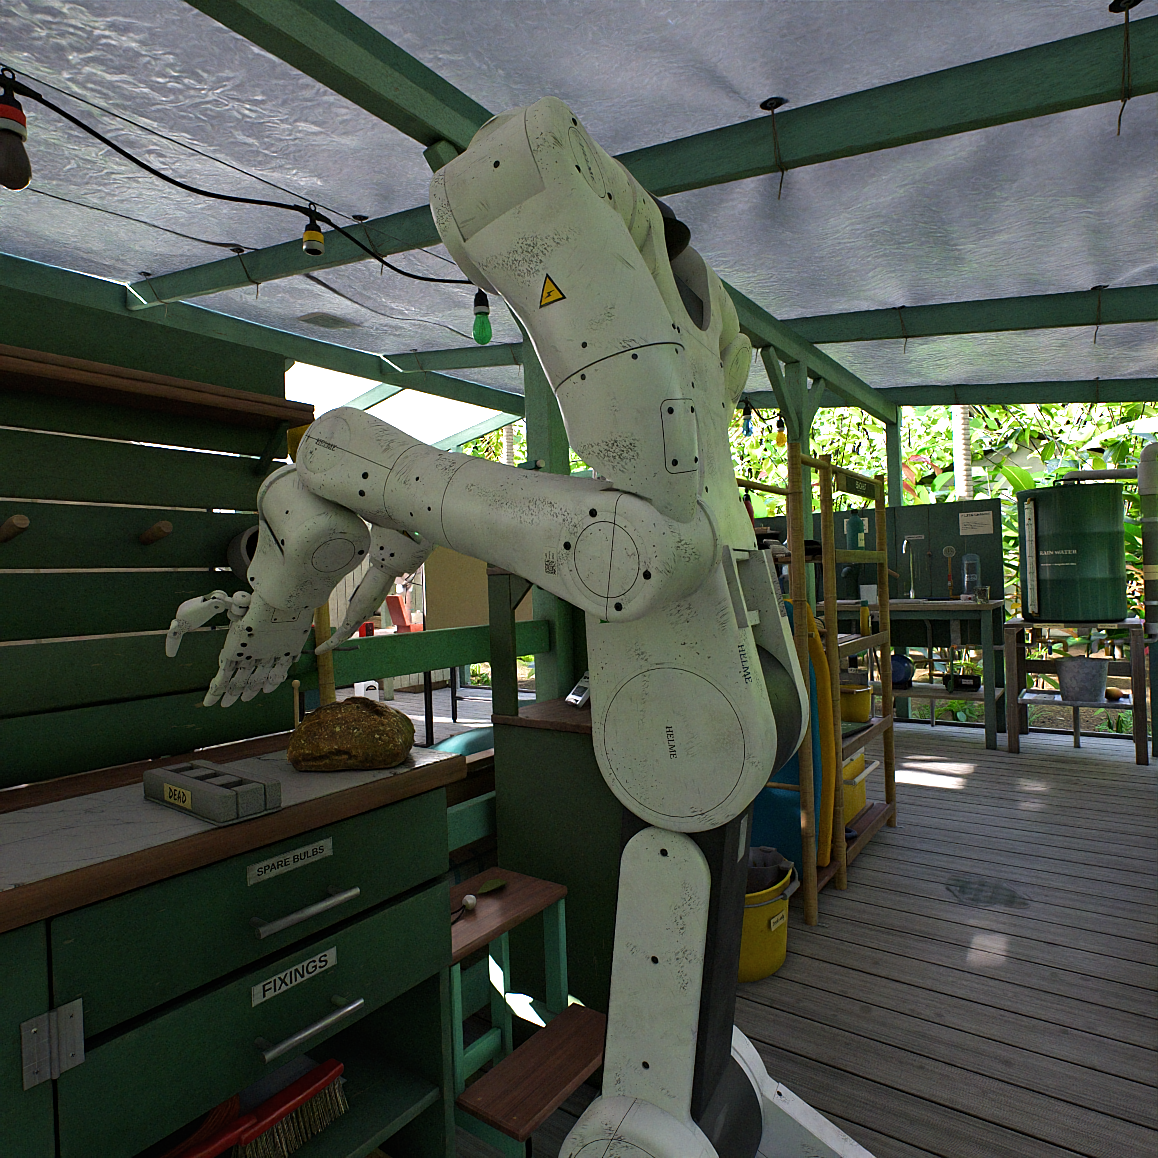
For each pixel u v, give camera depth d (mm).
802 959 2101
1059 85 1603
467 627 1749
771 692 642
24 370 923
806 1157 730
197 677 1185
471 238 491
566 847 1631
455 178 490
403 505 598
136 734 1108
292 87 1907
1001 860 2751
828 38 1621
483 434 7733
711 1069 682
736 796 590
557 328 471
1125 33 1493
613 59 1702
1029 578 4355
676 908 651
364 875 941
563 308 466
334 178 2425
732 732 591
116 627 1090
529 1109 1210
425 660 1636
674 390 471
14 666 987
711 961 651
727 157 2064
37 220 3149
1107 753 4220
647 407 462
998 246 2521
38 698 1008
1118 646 9696
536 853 1682
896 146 1840
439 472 581
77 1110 675
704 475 645
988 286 3045
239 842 795
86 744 1054
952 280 2954
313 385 6045
